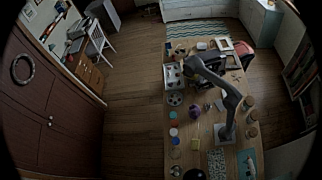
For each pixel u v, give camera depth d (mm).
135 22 3063
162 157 1653
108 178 1634
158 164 1621
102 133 1943
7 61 589
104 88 2331
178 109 1086
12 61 643
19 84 733
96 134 1804
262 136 1459
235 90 529
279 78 1727
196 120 1017
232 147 866
